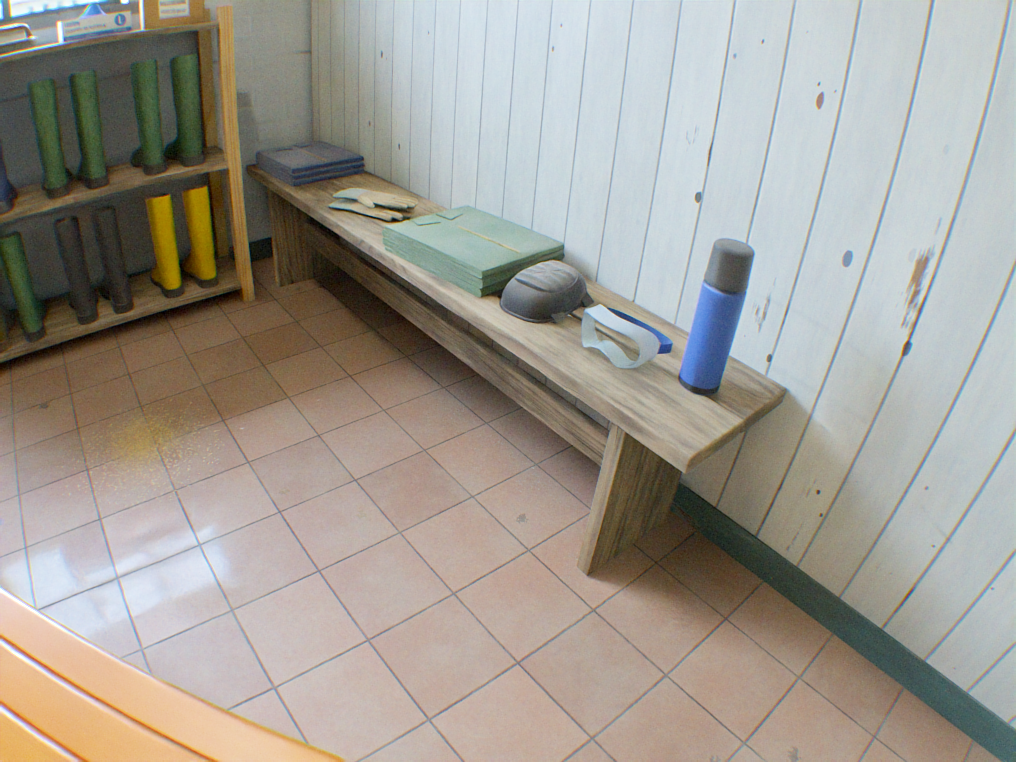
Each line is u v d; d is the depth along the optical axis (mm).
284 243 2200
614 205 1280
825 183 890
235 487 1387
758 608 1167
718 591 1208
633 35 1085
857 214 861
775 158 949
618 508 1164
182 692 367
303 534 1288
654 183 1177
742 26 901
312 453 1511
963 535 833
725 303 924
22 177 1705
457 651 1075
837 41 781
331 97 2149
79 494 1304
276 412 1639
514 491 1446
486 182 1598
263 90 2137
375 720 943
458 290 1300
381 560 1247
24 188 1698
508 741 926
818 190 904
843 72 794
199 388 1706
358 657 1047
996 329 721
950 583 867
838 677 1011
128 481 1363
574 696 1003
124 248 2083
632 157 1198
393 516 1355
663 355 1127
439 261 1327
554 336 1160
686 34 994
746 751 897
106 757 313
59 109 1684
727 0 902
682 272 1194
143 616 1056
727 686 1013
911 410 875
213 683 962
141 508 1296
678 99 1062
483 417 1679
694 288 1182
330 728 921
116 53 1719
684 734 934
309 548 1257
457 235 1397
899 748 862
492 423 1659
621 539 1258
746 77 935
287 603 1132
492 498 1423
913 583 931
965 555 835
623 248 1300
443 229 1425
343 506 1369
